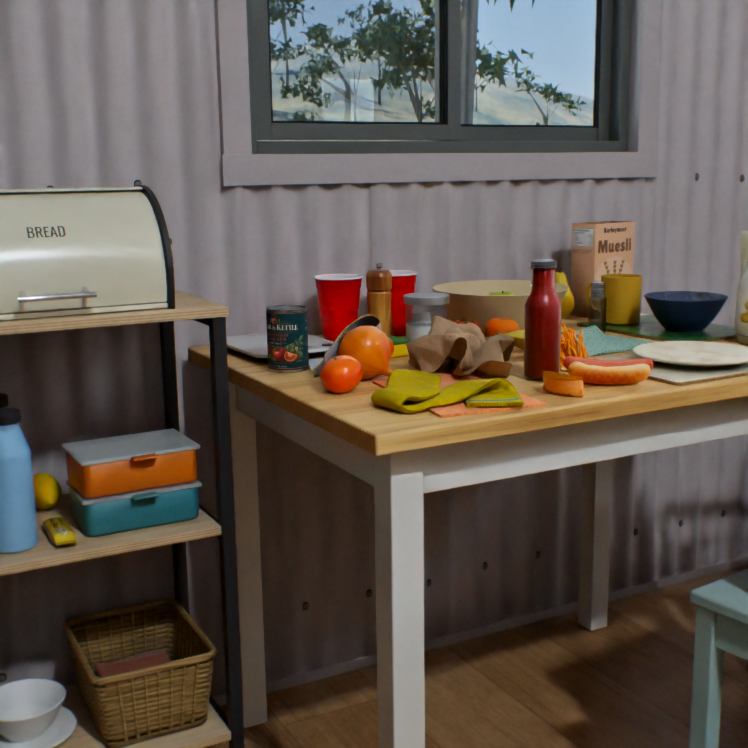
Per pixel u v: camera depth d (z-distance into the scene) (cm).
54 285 148.2
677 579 262.6
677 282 246.7
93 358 182.6
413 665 137.0
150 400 190.3
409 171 205.5
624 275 206.8
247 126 188.1
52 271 147.9
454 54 211.0
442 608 229.1
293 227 198.0
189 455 166.2
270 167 191.4
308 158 194.7
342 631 218.9
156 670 166.4
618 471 248.9
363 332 152.0
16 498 152.8
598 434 147.2
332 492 212.0
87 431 184.1
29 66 169.7
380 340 152.2
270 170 191.5
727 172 248.5
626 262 220.0
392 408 133.9
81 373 182.0
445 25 209.3
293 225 197.9
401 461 130.6
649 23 228.0
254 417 176.3
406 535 132.9
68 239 149.8
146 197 160.9
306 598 213.5
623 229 217.8
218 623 203.1
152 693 167.7
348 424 129.4
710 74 240.4
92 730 173.4
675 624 239.6
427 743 191.3
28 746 167.3
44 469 181.8
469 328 162.7
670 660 222.1
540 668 219.4
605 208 232.6
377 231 205.2
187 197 186.5
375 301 185.7
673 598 254.0
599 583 234.4
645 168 234.4
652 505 254.3
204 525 165.4
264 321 198.3
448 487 136.3
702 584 262.3
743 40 242.5
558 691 209.6
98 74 175.3
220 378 160.7
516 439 140.3
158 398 190.4
